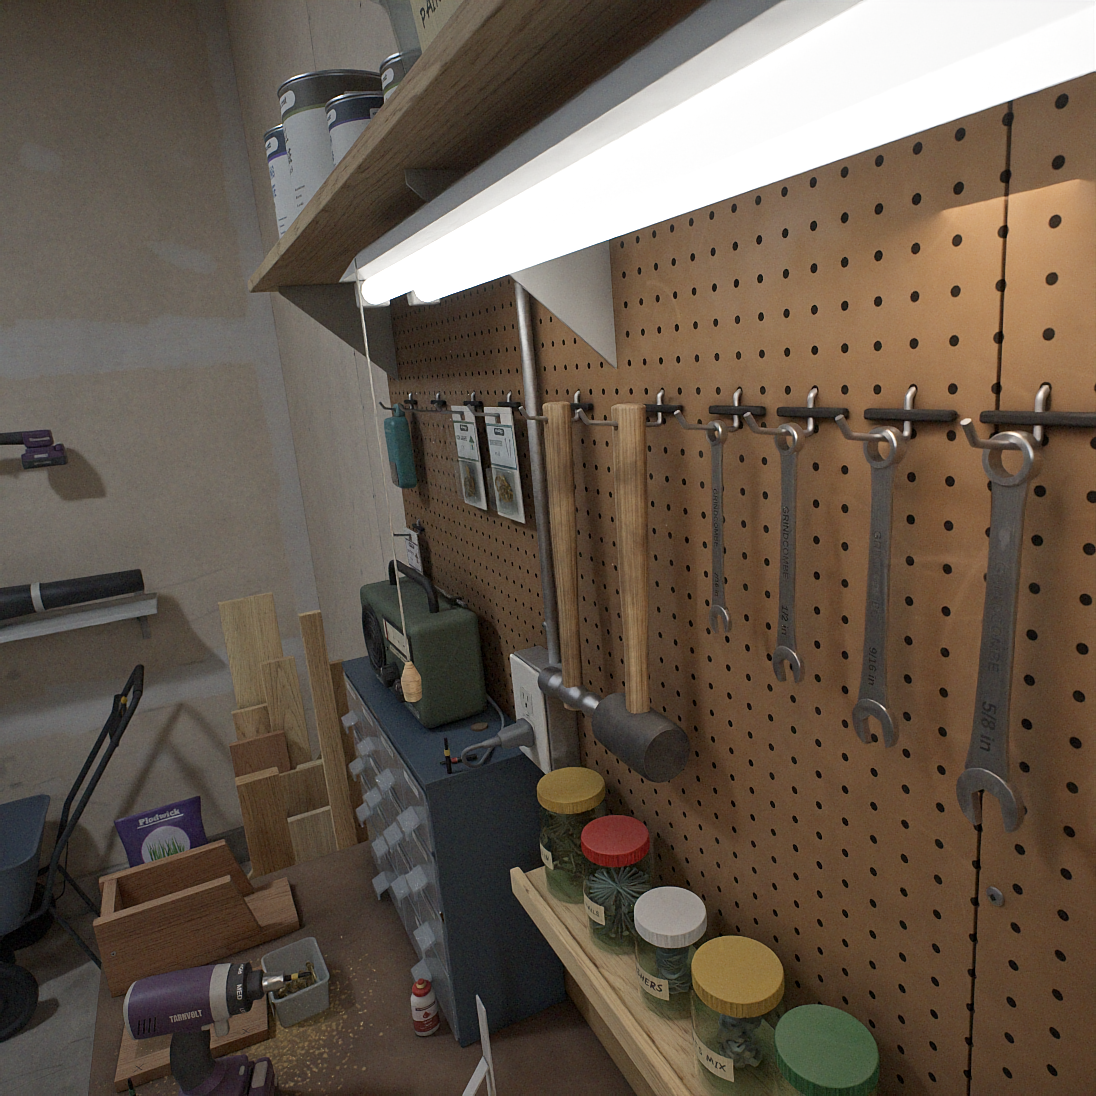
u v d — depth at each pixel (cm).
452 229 56.7
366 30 132.0
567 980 116.6
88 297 259.3
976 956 47.9
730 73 29.2
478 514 114.7
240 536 292.6
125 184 258.6
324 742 171.5
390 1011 117.4
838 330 49.0
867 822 54.2
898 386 45.7
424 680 112.2
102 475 269.6
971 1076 49.9
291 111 98.8
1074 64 24.0
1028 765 42.5
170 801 297.3
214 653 295.4
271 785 171.3
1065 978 42.7
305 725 218.6
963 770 46.3
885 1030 56.3
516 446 97.8
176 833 281.5
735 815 68.6
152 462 275.7
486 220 50.3
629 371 71.4
